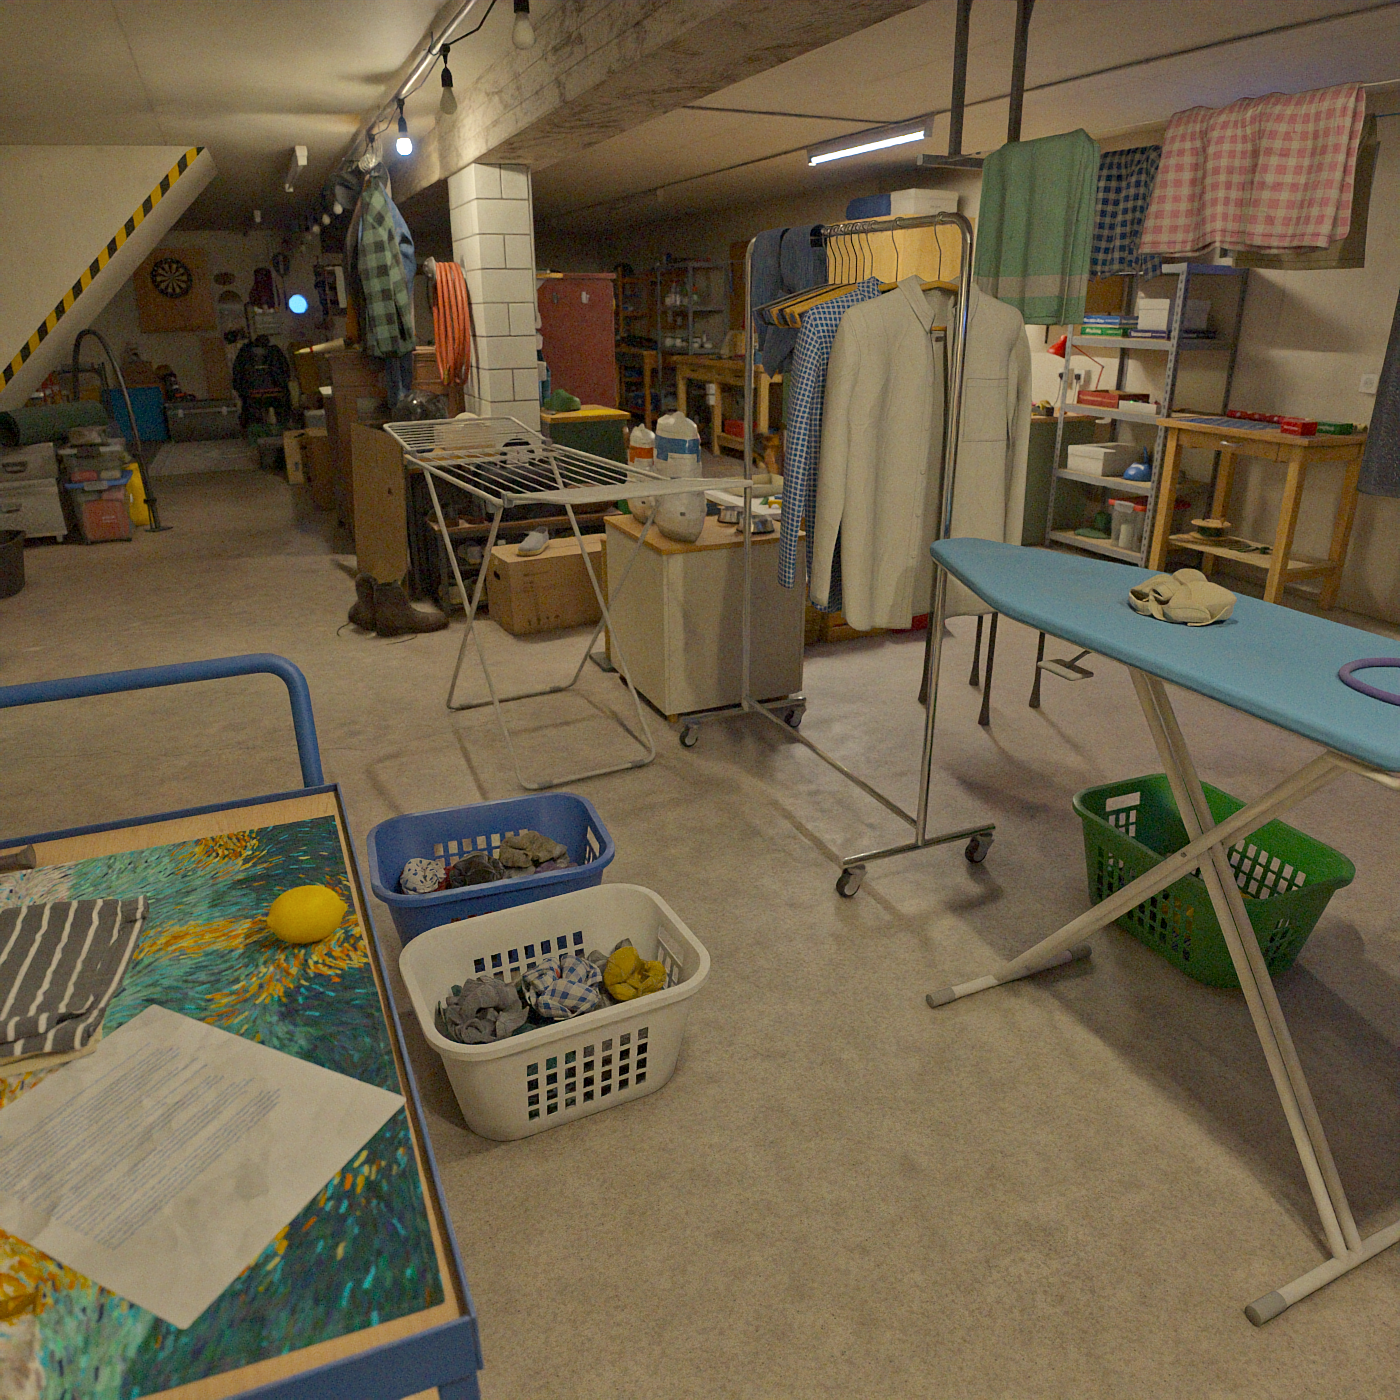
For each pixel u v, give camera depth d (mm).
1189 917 2134
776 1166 1717
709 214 10468
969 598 2430
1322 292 4693
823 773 3165
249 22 3286
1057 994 2142
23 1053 785
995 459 2295
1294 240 2087
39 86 4052
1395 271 4363
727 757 3280
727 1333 1429
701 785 3091
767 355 2763
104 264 5772
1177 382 5547
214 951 950
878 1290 1491
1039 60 3918
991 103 4794
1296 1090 1558
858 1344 1410
